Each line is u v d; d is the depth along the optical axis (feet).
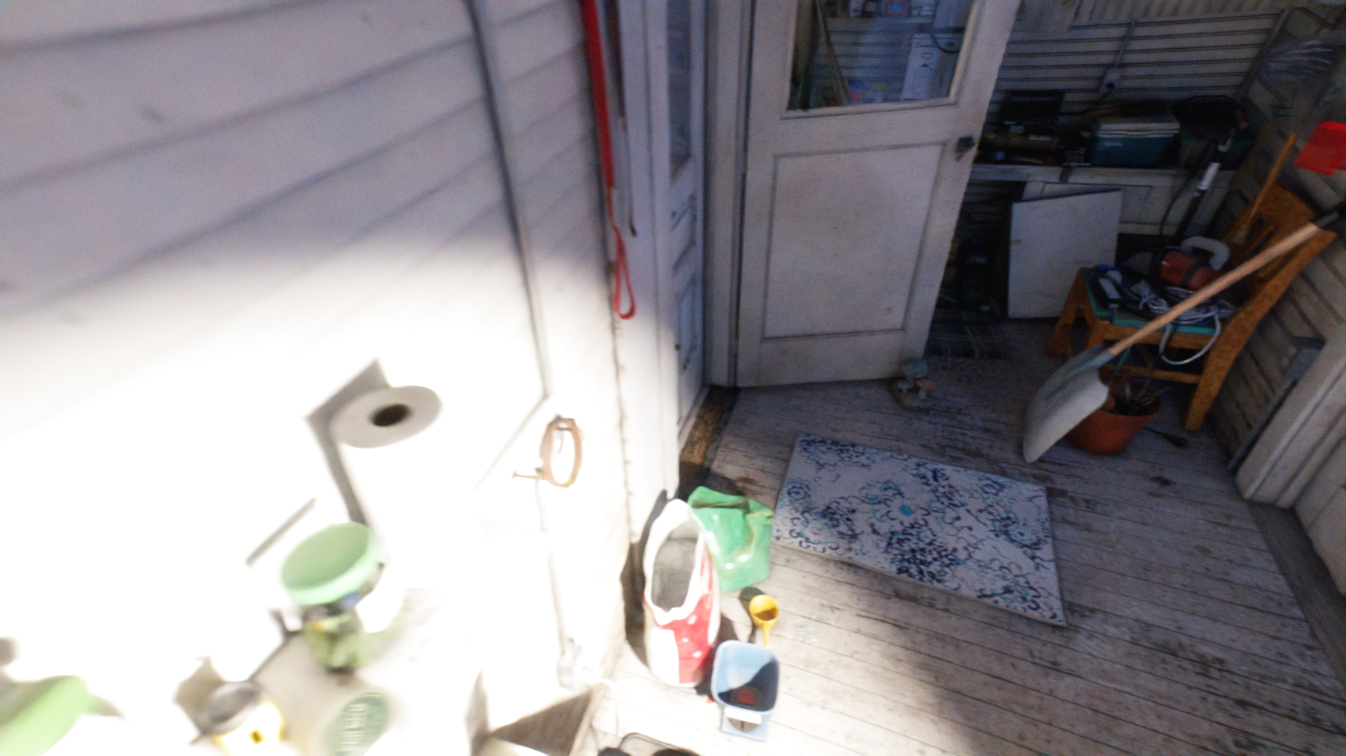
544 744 5.607
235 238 2.267
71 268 1.882
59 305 1.895
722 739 6.494
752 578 7.684
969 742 6.506
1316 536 8.172
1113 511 8.593
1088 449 9.327
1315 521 8.215
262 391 2.450
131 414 2.074
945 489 8.812
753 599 7.358
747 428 9.812
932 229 9.147
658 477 7.213
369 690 2.485
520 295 3.955
